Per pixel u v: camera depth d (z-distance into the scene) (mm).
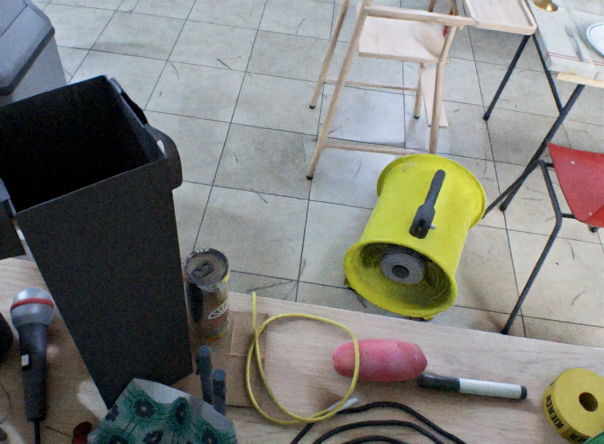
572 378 647
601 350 710
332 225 2059
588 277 1990
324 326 703
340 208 2119
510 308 1877
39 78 1648
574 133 2543
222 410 569
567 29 1693
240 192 2134
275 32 2906
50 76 1719
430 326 716
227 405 624
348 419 628
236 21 2944
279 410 628
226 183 2160
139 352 533
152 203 390
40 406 590
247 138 2343
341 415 630
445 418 637
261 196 2129
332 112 1963
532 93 2725
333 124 2447
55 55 1731
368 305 1840
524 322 1844
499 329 1819
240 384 640
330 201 2139
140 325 498
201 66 2654
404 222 1583
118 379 547
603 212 1426
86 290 416
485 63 2867
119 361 522
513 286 1938
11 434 586
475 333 714
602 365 695
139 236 407
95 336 467
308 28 2954
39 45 1609
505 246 2056
